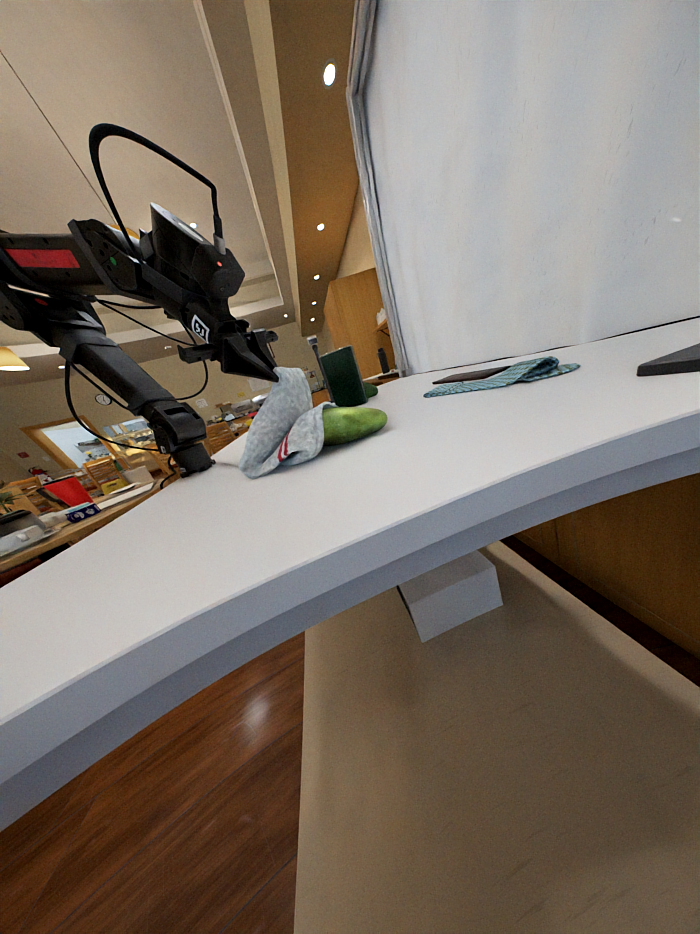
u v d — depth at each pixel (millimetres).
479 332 668
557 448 159
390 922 420
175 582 155
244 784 724
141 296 364
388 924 420
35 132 2836
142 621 134
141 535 253
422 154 695
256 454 321
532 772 465
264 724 801
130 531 277
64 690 119
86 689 121
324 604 154
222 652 145
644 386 210
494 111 523
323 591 138
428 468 187
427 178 700
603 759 467
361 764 516
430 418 319
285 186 2203
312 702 615
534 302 516
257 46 1723
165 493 403
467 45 546
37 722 120
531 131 474
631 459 161
